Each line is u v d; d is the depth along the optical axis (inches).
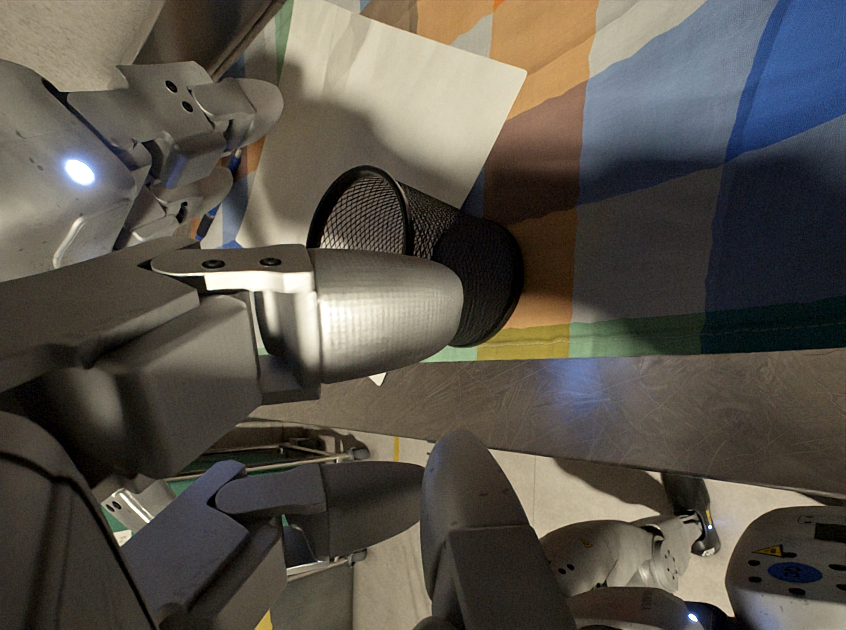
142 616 2.35
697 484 39.29
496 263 10.16
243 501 4.40
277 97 8.46
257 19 18.67
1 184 5.25
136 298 2.64
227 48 20.14
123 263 3.00
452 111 12.19
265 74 18.53
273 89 8.43
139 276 2.87
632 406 9.36
